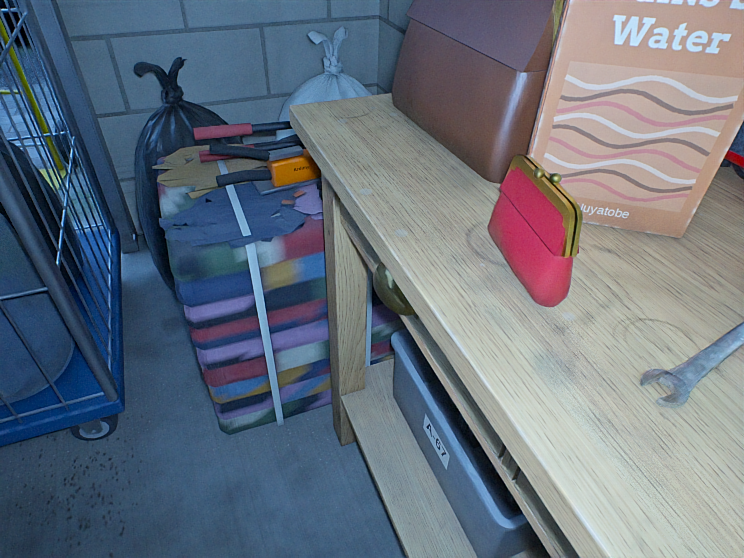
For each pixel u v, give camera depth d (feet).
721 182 1.876
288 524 3.430
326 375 3.932
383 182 1.819
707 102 1.323
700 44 1.248
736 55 1.241
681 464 0.980
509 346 1.211
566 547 1.231
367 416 3.347
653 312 1.316
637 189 1.519
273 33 5.189
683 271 1.453
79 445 3.853
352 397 3.463
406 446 3.181
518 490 1.396
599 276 1.427
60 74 4.426
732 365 1.180
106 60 4.782
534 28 1.586
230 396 3.632
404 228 1.592
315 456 3.826
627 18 1.255
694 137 1.385
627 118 1.401
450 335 1.245
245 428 3.930
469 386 1.207
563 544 1.240
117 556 3.250
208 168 3.517
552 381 1.131
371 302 3.520
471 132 1.835
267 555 3.275
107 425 3.800
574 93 1.398
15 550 3.264
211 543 3.324
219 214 3.068
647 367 1.170
